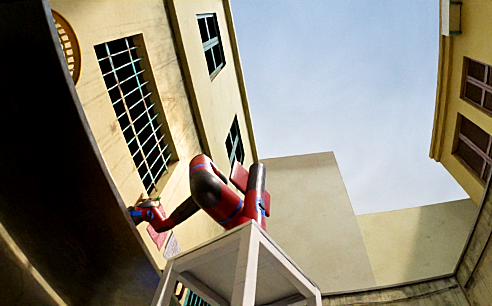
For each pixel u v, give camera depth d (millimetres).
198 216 2923
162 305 646
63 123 562
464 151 5530
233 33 5849
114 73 1732
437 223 4814
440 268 3953
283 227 5616
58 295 974
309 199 6260
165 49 2492
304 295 770
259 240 664
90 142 583
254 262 589
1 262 764
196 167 1134
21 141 596
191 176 1082
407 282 3634
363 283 4104
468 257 3167
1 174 660
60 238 767
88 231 732
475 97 4851
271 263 703
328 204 5990
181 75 2862
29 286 862
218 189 1009
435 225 4785
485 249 2780
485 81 4329
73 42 563
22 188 677
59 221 727
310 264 4670
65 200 680
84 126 565
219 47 4999
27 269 874
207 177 1019
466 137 5276
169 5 2593
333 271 4442
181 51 2827
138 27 1993
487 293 2662
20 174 651
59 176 640
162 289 679
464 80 5034
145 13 2112
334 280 4279
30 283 871
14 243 840
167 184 2296
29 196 690
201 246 736
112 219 696
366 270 4311
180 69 2846
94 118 1441
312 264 4661
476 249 2980
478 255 2927
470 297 3041
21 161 628
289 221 5743
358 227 5217
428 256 4228
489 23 3752
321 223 5519
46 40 470
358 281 4160
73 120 557
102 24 1532
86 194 661
